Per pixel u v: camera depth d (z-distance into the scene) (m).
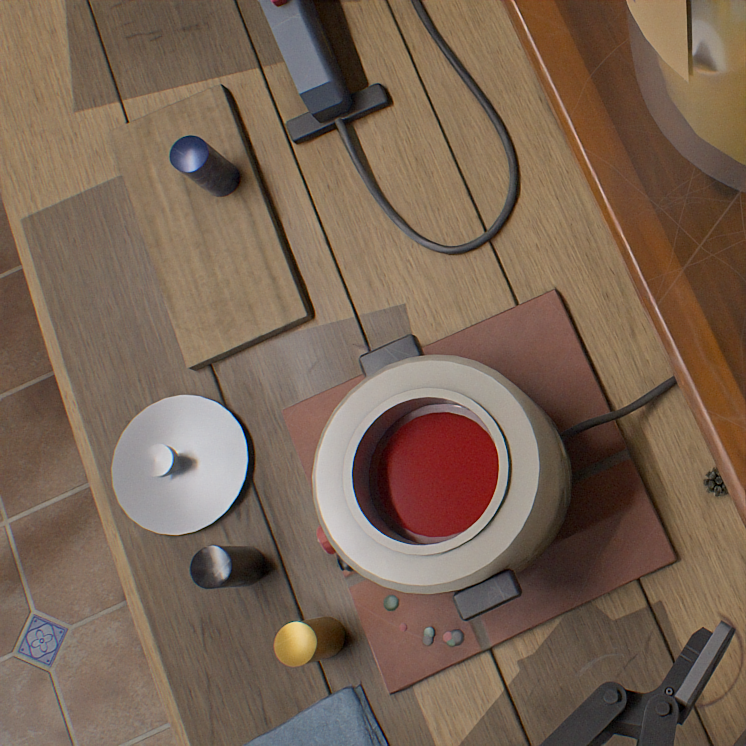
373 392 0.623
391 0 0.836
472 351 0.763
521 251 0.790
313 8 0.814
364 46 0.826
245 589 0.730
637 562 0.731
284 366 0.766
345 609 0.728
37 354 1.633
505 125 0.813
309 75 0.769
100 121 0.809
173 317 0.761
